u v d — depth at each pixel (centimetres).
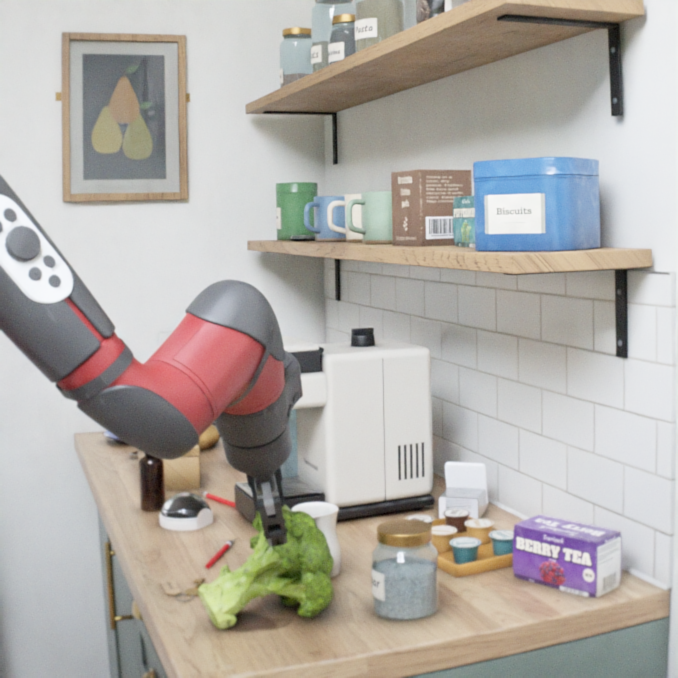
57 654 227.4
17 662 223.6
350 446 162.4
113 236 238.2
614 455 137.8
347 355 163.3
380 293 220.8
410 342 205.4
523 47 156.4
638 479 132.4
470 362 180.0
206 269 246.4
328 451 161.3
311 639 113.7
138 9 242.5
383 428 165.0
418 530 121.5
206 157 247.5
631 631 123.0
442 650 112.8
